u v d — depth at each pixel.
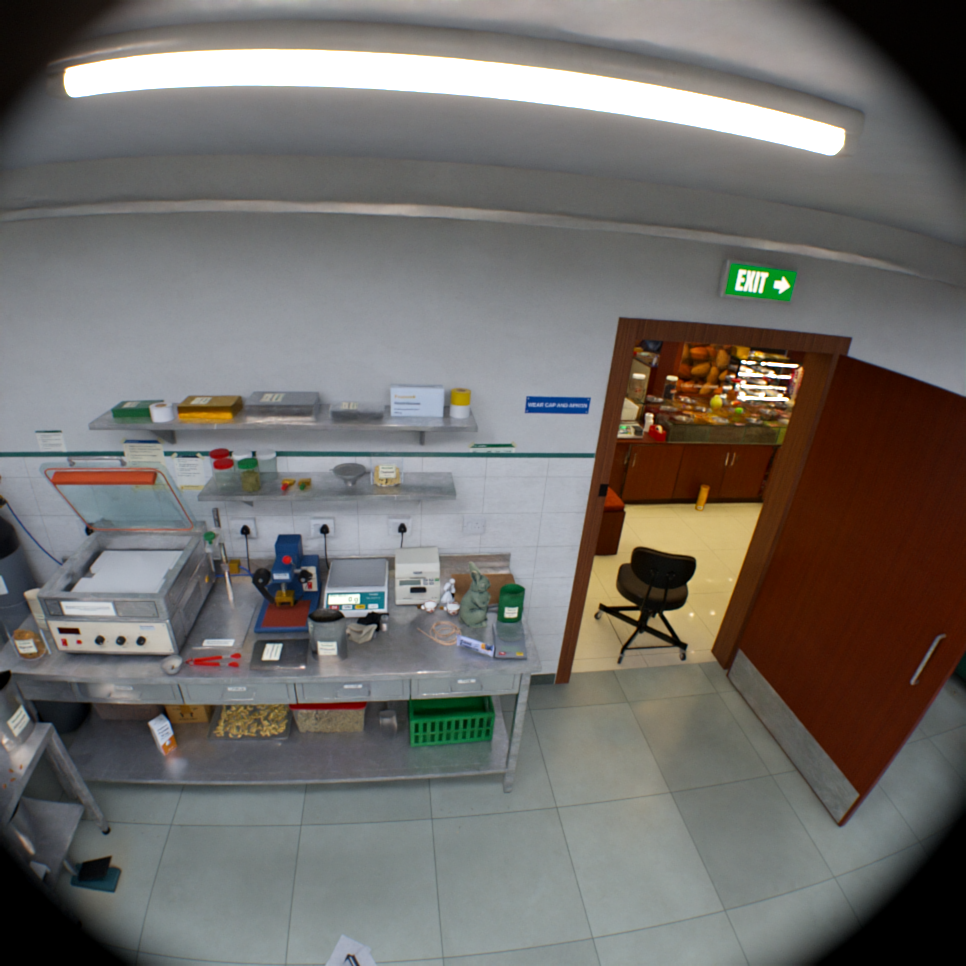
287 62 0.614
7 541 2.055
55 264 1.814
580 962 1.766
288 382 2.143
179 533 2.201
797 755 2.572
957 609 1.764
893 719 2.020
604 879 2.075
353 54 0.614
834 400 2.369
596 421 2.396
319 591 2.334
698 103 0.692
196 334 2.010
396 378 2.192
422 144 1.506
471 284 2.065
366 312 2.061
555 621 2.893
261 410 1.955
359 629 2.100
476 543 2.600
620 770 2.585
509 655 2.061
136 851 2.000
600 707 2.962
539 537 2.632
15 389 1.990
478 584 2.137
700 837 2.249
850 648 2.280
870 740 2.130
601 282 2.123
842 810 2.239
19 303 1.850
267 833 2.169
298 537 2.237
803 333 2.316
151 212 1.794
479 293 2.084
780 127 0.716
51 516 2.250
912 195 1.286
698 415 5.224
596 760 2.637
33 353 1.941
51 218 1.740
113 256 1.838
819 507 2.481
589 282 2.117
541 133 1.244
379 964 1.730
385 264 1.992
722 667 3.279
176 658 1.910
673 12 0.500
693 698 3.043
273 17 0.570
